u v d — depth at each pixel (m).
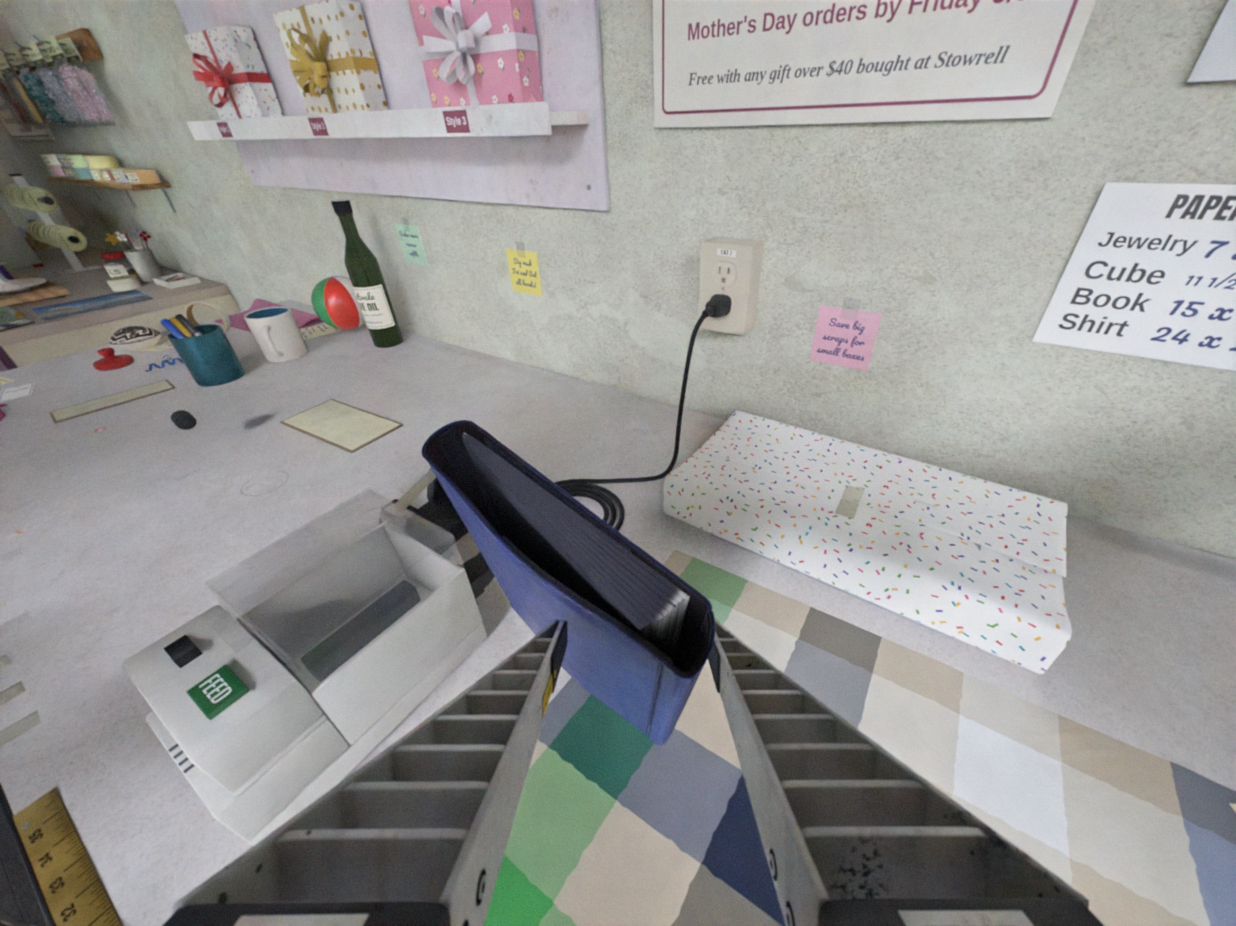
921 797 0.096
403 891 0.084
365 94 0.803
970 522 0.497
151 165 1.497
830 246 0.588
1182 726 0.386
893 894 0.085
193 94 1.175
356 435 0.778
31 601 0.519
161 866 0.328
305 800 0.341
